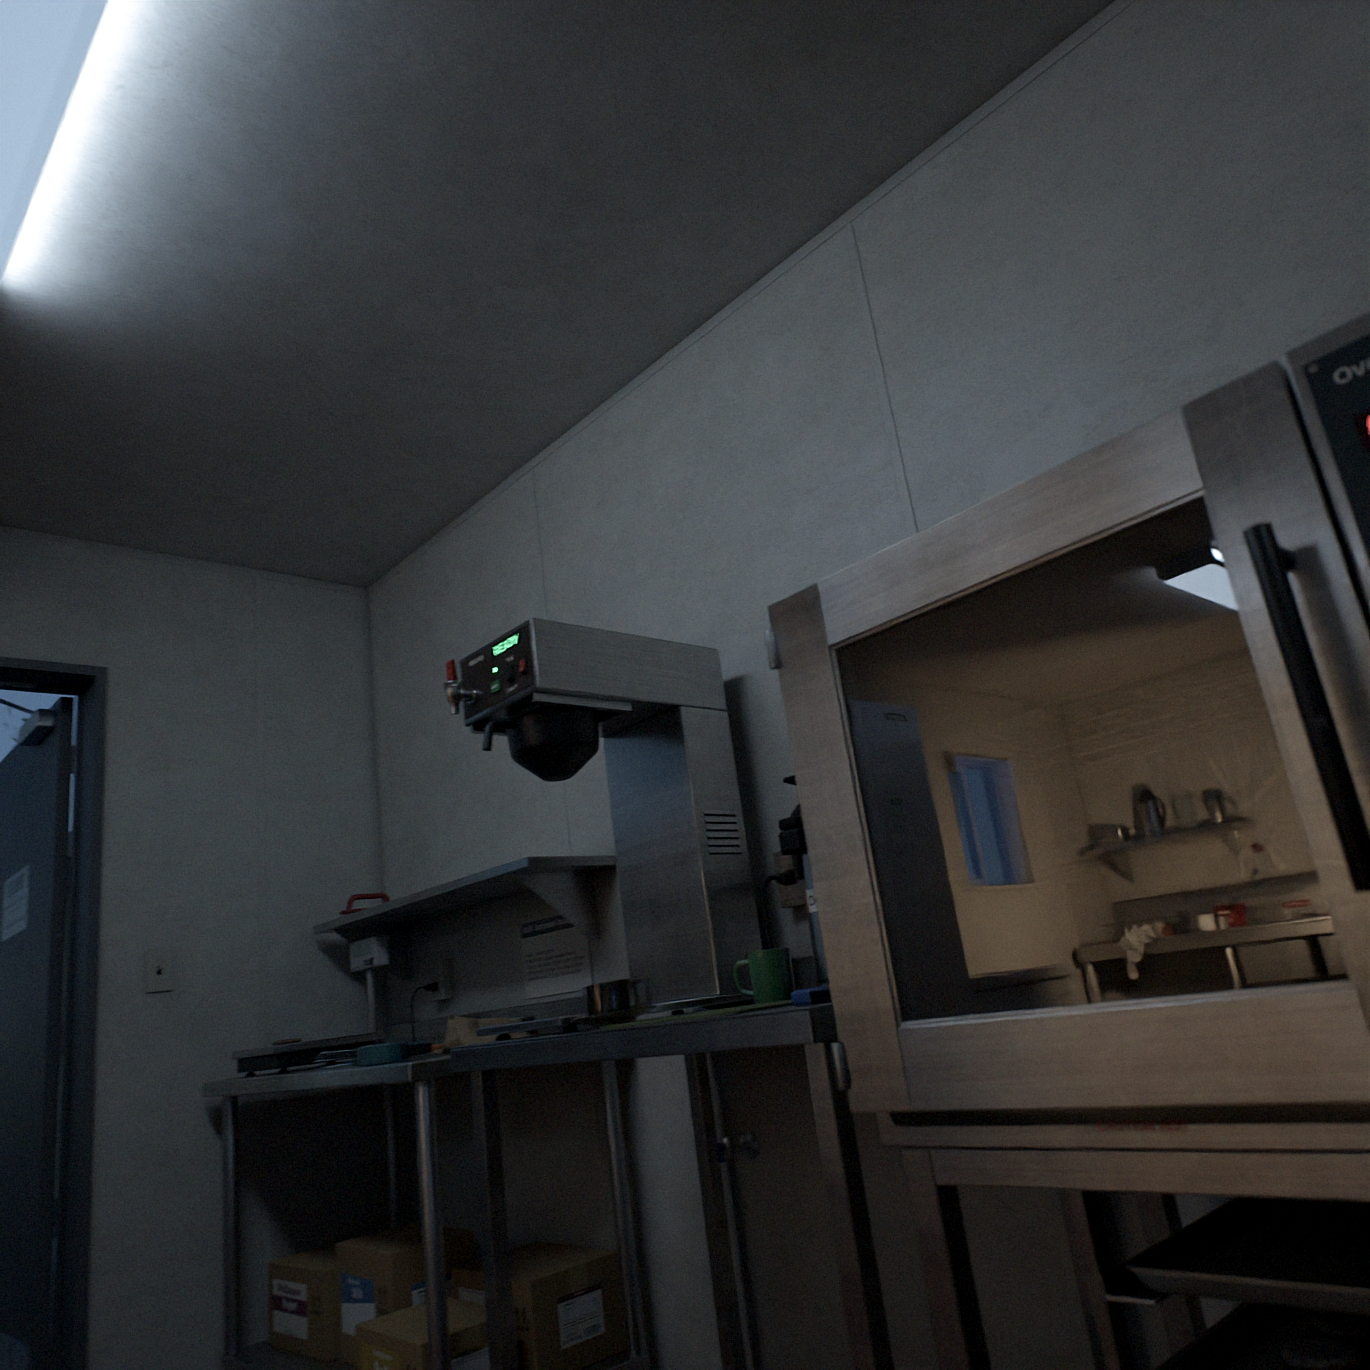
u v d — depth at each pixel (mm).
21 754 3579
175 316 2337
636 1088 2506
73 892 3056
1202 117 1727
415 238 2203
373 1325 2262
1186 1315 1413
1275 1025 873
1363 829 792
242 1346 2884
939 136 2119
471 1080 1937
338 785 3562
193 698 3326
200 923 3139
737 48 1860
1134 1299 1015
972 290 2028
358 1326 2277
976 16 1861
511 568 3152
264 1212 3018
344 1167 3203
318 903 3395
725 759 2248
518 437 3005
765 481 2393
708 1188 2192
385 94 1858
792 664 1313
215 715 3356
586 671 2061
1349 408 878
